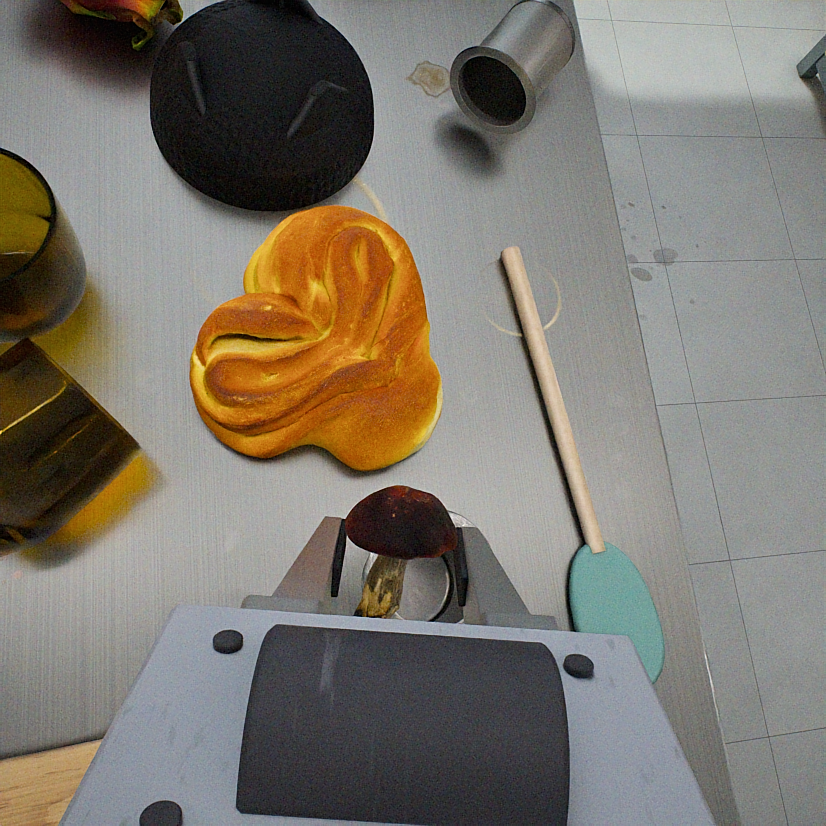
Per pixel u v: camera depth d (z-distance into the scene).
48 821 0.337
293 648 0.128
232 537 0.408
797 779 1.288
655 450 0.466
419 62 0.519
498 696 0.123
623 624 0.423
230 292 0.448
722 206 1.606
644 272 1.525
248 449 0.409
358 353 0.406
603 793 0.125
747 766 1.280
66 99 0.465
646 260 1.534
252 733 0.117
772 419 1.480
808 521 1.430
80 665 0.378
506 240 0.490
